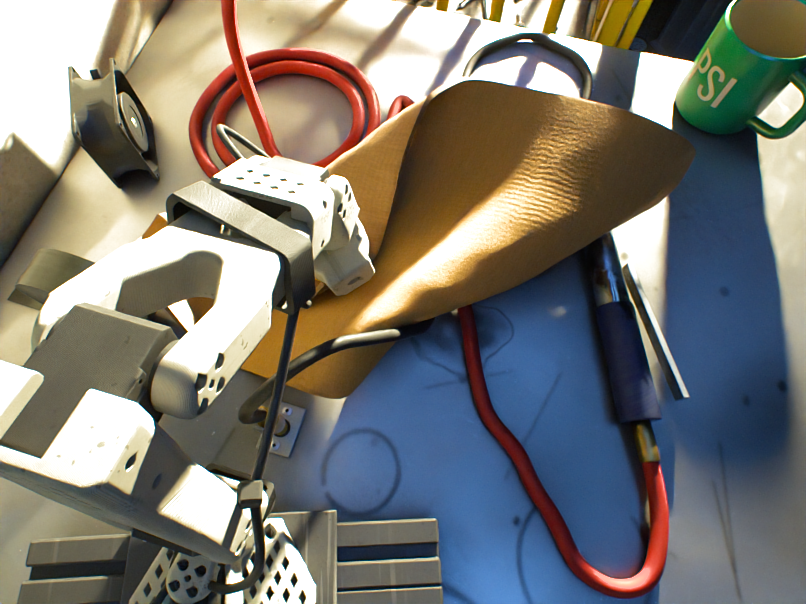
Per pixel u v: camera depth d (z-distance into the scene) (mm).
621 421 405
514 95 419
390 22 591
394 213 440
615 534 391
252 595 322
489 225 395
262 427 370
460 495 401
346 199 268
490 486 403
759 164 516
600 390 431
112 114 444
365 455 412
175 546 230
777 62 442
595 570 373
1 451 129
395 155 393
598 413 424
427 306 383
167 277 194
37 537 391
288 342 221
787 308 459
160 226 467
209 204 214
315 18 593
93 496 128
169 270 193
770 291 465
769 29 496
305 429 420
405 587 343
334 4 602
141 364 149
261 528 225
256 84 557
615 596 367
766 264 475
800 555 386
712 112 507
